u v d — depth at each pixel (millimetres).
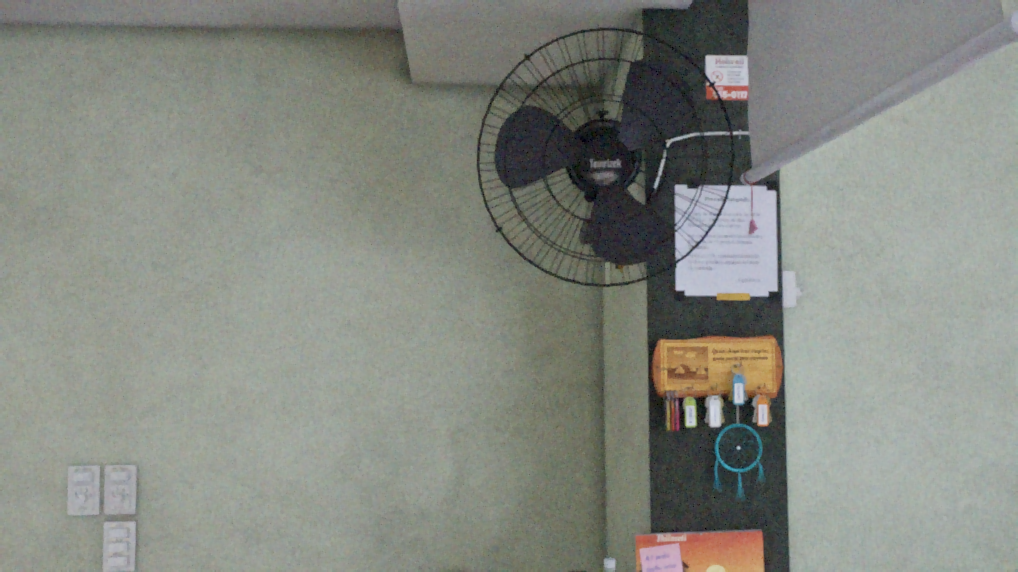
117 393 2147
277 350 2177
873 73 993
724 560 1674
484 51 1986
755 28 1380
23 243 2155
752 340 1694
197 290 2174
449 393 2196
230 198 2192
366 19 2166
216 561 2137
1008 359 1803
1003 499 1784
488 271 2221
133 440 2143
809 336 1781
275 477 2158
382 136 2225
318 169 2210
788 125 1244
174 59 2205
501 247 2226
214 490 2147
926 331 1796
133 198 2178
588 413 2214
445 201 2225
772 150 1313
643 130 1474
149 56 2202
